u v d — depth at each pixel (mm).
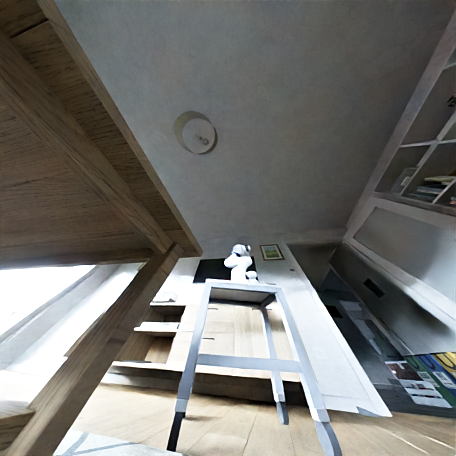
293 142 1659
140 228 235
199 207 2433
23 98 126
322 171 1881
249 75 1297
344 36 1119
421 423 686
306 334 1177
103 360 144
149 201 245
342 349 1045
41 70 138
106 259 328
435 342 1498
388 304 1971
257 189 2125
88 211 271
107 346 149
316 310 1338
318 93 1356
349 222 2436
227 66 1265
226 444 375
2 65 117
